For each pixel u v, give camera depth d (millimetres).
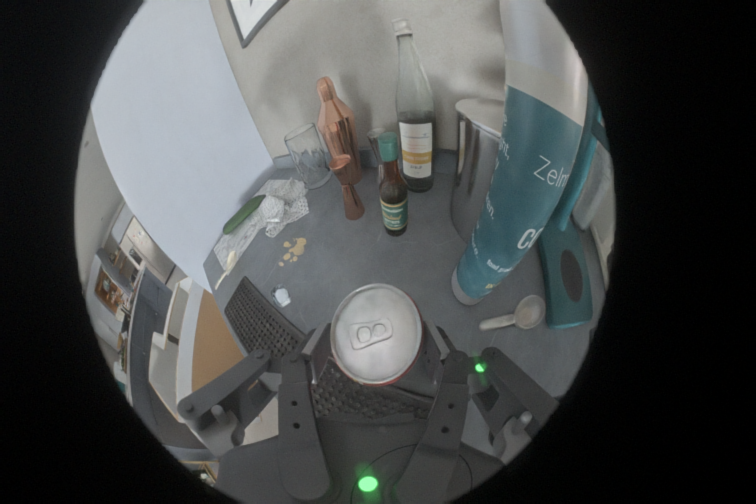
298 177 523
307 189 441
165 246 280
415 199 297
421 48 185
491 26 71
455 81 193
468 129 125
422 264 211
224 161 471
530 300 84
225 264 350
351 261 255
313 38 248
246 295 260
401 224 237
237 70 380
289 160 577
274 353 175
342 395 123
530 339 60
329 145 322
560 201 81
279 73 349
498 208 73
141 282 785
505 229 68
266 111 479
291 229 356
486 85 157
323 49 264
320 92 262
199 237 410
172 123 248
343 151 324
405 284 202
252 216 461
